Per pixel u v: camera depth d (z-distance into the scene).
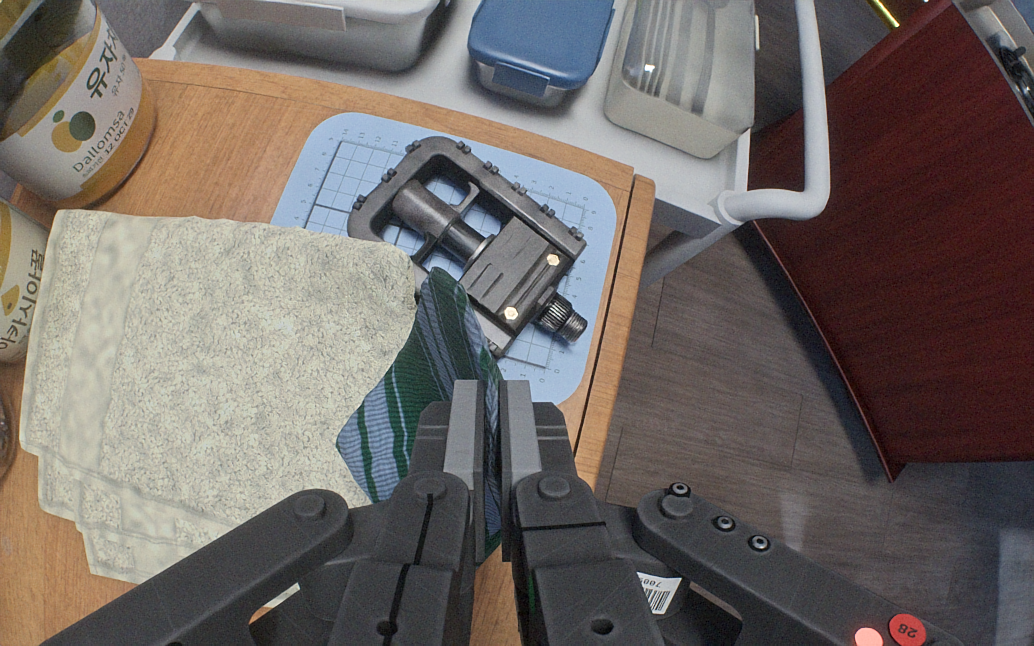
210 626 0.052
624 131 0.401
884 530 1.219
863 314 0.958
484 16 0.328
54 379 0.201
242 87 0.256
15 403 0.201
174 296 0.220
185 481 0.209
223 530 0.210
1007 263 0.579
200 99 0.250
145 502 0.203
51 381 0.200
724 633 0.074
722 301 1.198
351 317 0.229
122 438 0.204
